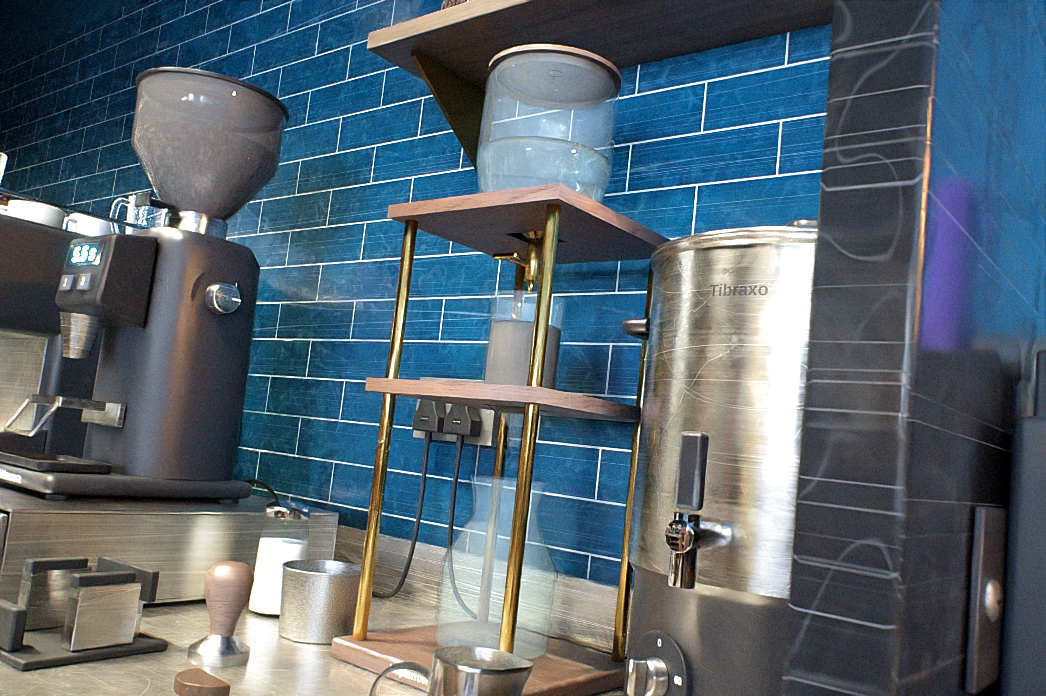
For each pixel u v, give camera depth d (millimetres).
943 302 148
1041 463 179
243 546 1098
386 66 1451
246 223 1640
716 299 639
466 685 541
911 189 140
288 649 892
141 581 844
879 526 135
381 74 1456
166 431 1105
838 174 148
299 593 925
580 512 1082
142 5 2051
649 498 671
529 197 807
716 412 625
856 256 144
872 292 141
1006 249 189
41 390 1335
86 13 2260
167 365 1109
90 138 2118
